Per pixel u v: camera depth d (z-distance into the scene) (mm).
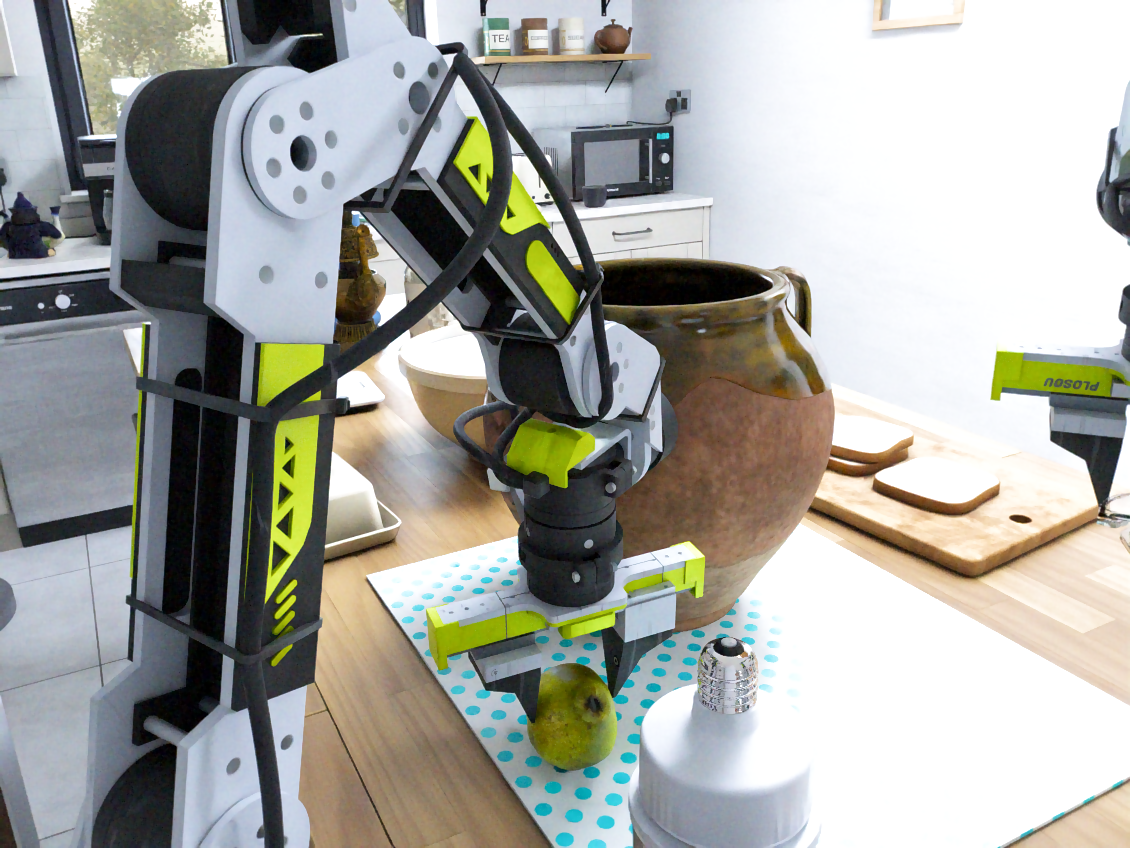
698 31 3715
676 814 453
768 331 723
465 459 1220
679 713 481
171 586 379
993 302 2742
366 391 1449
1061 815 607
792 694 730
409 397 1473
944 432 1257
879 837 591
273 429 317
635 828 478
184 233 353
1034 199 2569
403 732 707
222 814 344
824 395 750
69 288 2831
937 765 650
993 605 849
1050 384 560
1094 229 2435
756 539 735
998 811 609
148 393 356
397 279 3327
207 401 331
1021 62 2531
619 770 655
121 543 3071
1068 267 2517
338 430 1340
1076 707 705
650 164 3843
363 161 345
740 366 697
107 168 3012
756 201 3590
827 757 661
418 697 747
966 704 712
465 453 1240
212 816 340
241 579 332
